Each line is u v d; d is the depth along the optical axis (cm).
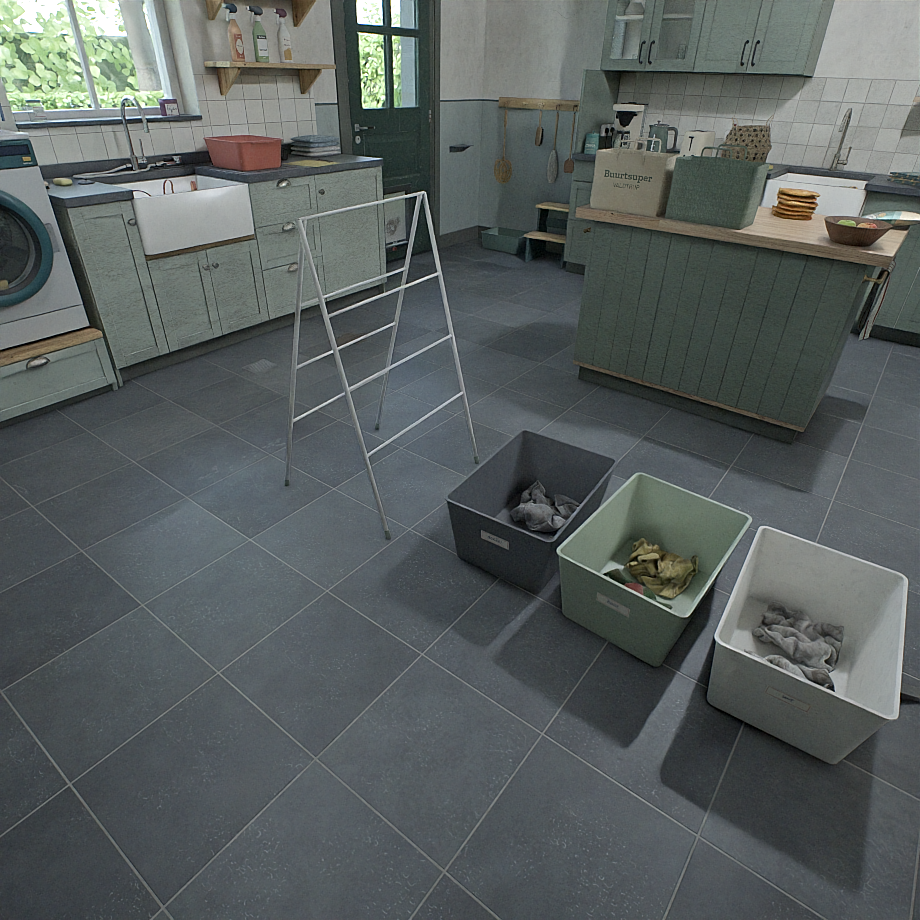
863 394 319.4
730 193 242.4
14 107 461.4
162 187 332.4
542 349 362.3
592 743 149.0
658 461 259.3
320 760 143.9
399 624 180.1
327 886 121.4
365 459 199.3
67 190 273.5
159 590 189.7
